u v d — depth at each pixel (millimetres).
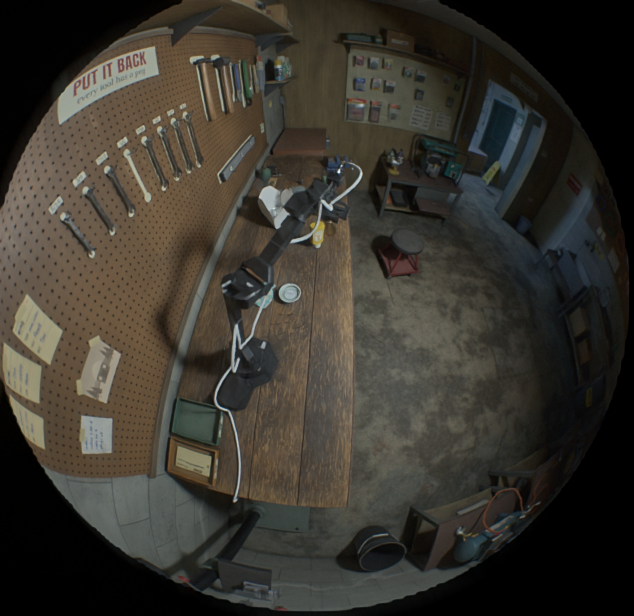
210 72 590
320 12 880
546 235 2322
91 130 228
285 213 1153
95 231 350
